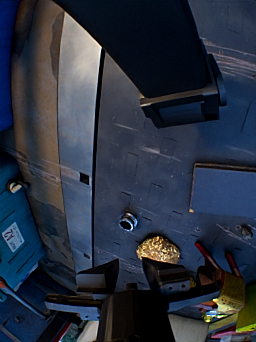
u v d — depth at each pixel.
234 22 0.163
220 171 0.261
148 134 0.304
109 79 0.283
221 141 0.259
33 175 0.507
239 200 0.268
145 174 0.345
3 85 0.355
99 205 0.442
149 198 0.367
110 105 0.306
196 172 0.279
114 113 0.310
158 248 0.393
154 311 0.097
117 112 0.307
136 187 0.368
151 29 0.065
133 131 0.313
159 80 0.105
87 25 0.062
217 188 0.276
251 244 0.318
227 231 0.328
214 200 0.288
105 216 0.453
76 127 0.357
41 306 0.884
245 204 0.266
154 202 0.367
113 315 0.094
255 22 0.146
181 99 0.119
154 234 0.415
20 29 0.288
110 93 0.295
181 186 0.326
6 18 0.248
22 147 0.468
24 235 0.616
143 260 0.201
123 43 0.075
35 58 0.315
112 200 0.414
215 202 0.289
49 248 0.752
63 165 0.427
